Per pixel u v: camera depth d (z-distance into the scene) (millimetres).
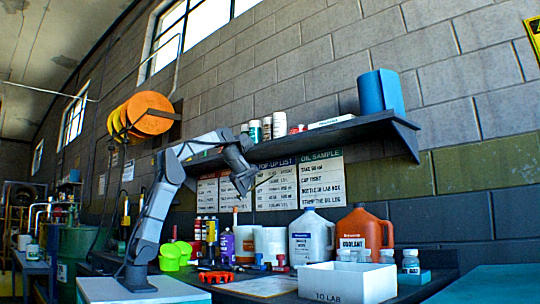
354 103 1512
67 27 5235
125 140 2343
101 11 4818
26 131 11722
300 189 1640
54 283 2834
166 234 2532
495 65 1075
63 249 2493
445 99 1204
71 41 5770
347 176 1468
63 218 3330
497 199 1004
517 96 1006
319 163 1587
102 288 772
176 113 2723
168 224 2525
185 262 1380
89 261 2266
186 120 2601
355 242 1165
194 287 865
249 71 2130
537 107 951
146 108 2465
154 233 893
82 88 6112
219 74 2385
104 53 5197
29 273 2073
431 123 1231
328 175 1537
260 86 2019
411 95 1313
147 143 3082
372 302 664
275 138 1487
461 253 1052
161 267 1211
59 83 7948
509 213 965
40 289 3123
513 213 956
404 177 1274
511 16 1041
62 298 2378
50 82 7855
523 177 954
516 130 995
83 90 6214
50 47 5936
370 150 1409
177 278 1048
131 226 2528
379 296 684
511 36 1038
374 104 1193
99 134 4426
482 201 1040
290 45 1896
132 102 2391
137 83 3646
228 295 828
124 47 4423
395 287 731
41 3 4404
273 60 1979
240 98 2148
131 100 2388
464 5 1183
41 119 10656
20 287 3136
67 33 5460
